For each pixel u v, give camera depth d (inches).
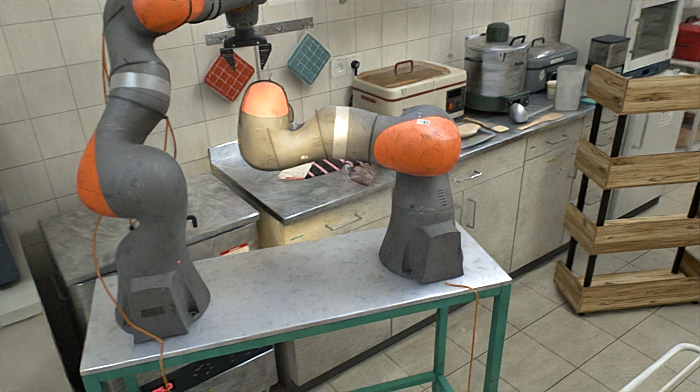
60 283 72.31
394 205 59.66
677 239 97.57
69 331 87.01
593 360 94.92
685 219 95.98
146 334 52.05
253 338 53.01
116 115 48.82
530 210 106.99
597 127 94.71
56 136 75.42
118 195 47.58
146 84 49.30
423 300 56.74
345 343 89.81
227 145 90.05
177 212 50.11
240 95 88.87
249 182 82.28
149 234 49.98
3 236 56.96
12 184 74.48
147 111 49.72
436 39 108.52
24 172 74.78
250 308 56.29
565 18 123.22
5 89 69.95
